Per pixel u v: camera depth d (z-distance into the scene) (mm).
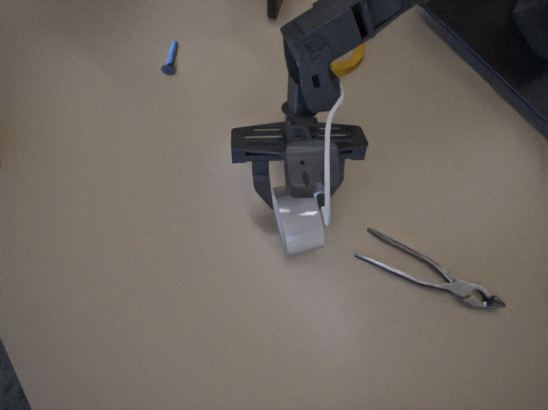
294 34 333
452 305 513
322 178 325
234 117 609
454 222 551
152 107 616
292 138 374
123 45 657
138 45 657
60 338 501
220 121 607
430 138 596
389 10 335
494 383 482
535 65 598
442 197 564
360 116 609
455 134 598
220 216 556
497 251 537
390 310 512
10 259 536
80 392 480
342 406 474
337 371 487
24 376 486
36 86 630
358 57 626
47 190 570
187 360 492
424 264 532
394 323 506
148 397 478
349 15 321
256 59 646
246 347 497
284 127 430
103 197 566
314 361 491
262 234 547
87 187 571
